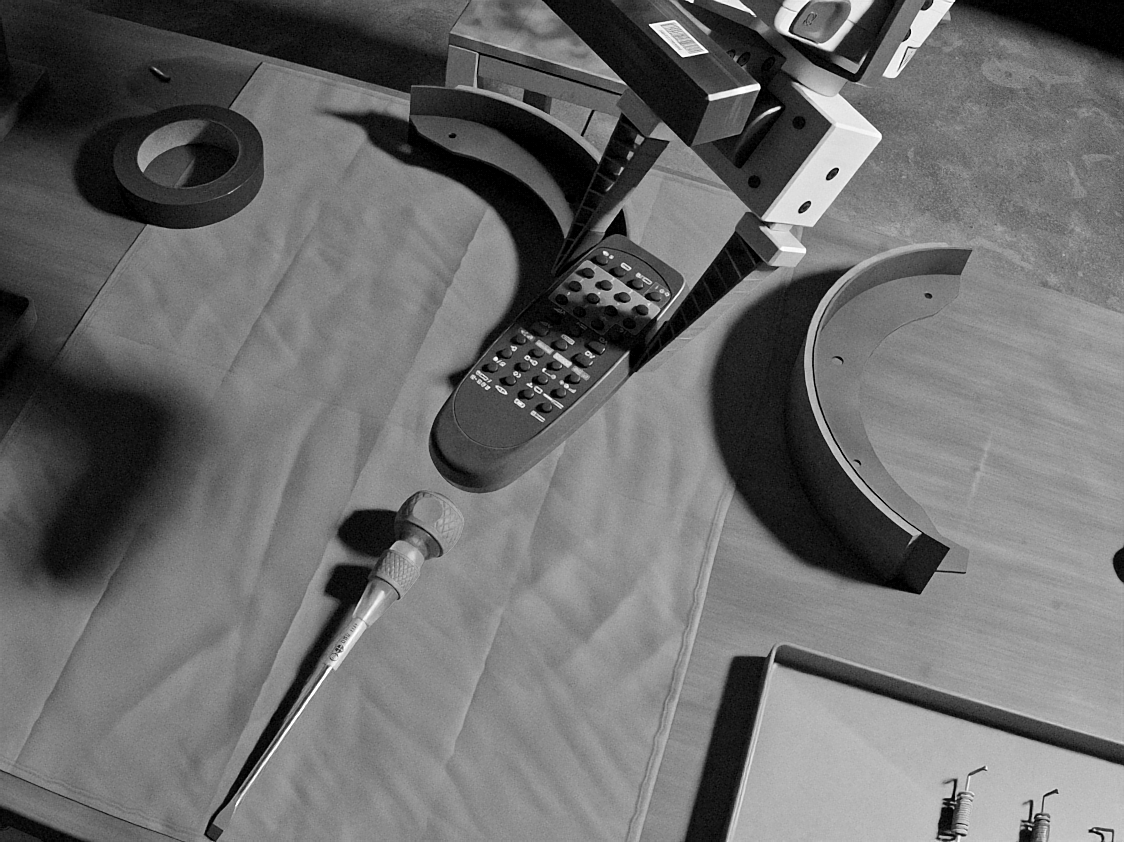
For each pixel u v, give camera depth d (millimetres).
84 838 722
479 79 1429
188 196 981
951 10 2816
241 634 811
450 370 950
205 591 825
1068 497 956
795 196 647
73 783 739
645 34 540
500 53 1376
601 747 798
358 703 795
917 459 958
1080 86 2723
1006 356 1030
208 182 1030
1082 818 803
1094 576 917
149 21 2461
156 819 735
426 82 2442
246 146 1018
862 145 649
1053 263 2379
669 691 826
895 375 1003
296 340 949
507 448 689
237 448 890
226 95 1091
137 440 883
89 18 1134
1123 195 2527
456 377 947
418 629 829
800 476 930
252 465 883
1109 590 912
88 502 850
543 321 724
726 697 829
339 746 777
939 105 2606
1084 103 2688
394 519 874
